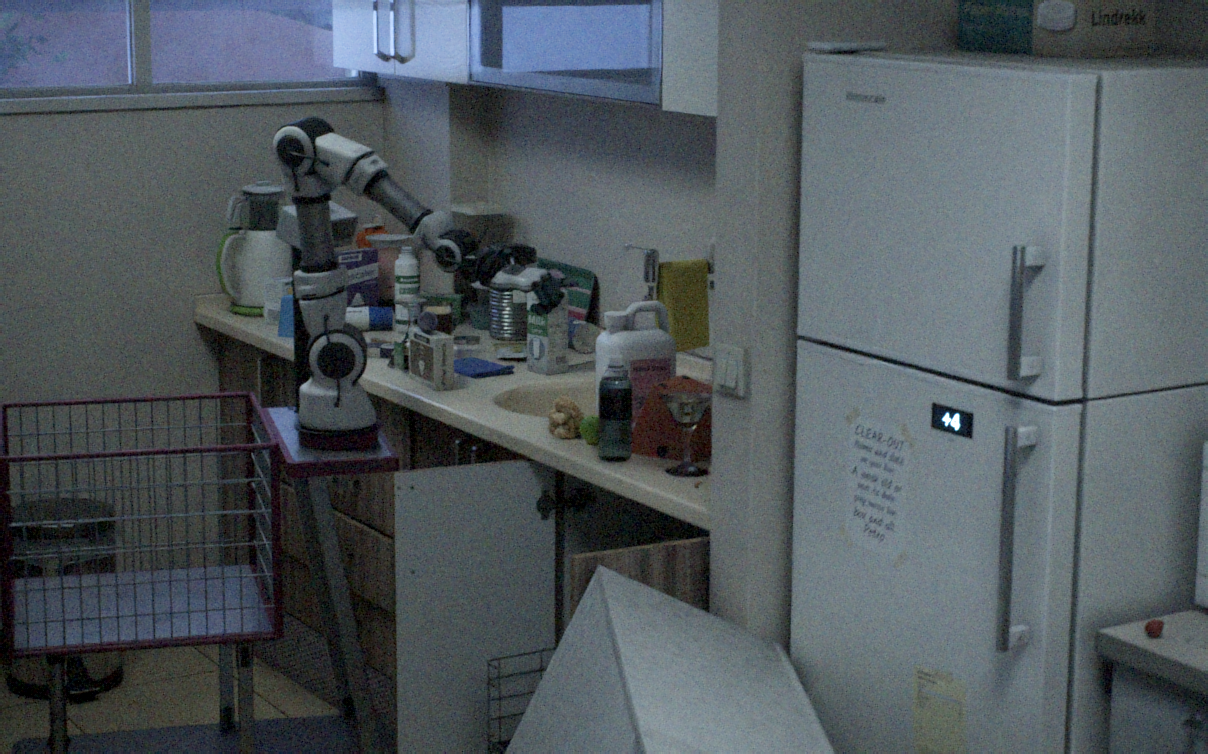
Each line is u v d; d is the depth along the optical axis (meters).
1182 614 3.280
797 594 3.695
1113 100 3.086
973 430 3.276
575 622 3.717
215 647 5.919
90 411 5.847
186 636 4.361
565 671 3.617
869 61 3.401
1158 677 3.140
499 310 5.514
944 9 3.790
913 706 3.459
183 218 5.896
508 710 4.539
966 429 3.287
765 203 3.658
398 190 4.288
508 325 5.509
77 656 5.508
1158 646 3.132
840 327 3.527
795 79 3.649
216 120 5.899
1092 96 3.064
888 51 3.523
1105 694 3.272
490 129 5.891
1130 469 3.223
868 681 3.551
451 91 5.817
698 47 4.547
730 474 3.786
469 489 4.417
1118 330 3.164
